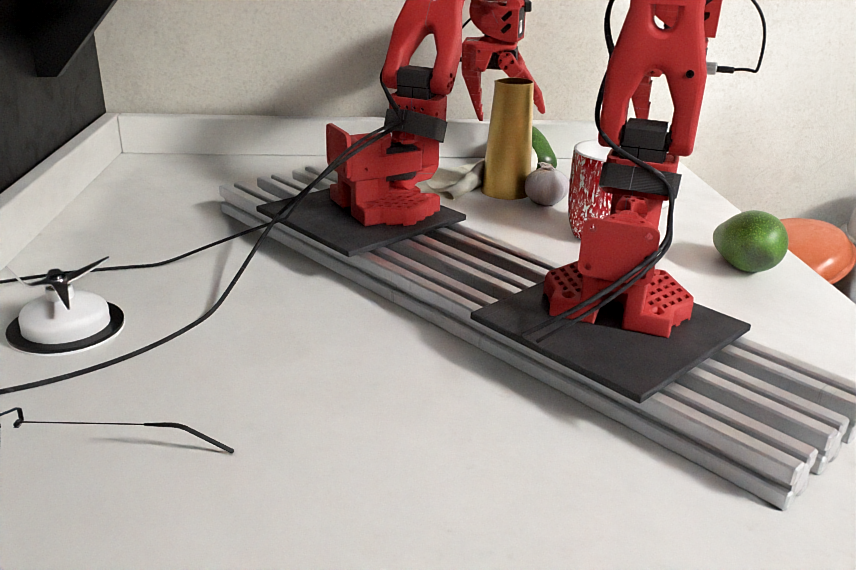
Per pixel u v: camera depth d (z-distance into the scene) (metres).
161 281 0.687
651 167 0.572
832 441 0.466
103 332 0.592
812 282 0.731
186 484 0.449
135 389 0.534
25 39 0.791
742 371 0.543
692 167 1.125
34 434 0.486
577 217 0.791
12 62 0.762
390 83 0.757
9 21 0.756
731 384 0.508
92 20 0.797
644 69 0.557
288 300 0.662
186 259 0.731
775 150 1.123
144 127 1.015
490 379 0.560
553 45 1.035
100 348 0.581
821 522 0.438
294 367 0.566
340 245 0.681
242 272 0.662
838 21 1.048
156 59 1.008
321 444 0.486
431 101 0.744
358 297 0.672
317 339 0.604
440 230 0.737
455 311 0.605
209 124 1.020
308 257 0.745
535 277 0.662
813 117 1.105
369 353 0.587
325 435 0.494
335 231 0.710
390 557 0.403
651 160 0.580
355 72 1.033
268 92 1.036
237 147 1.035
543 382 0.559
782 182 1.145
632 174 0.580
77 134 0.930
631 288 0.542
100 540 0.408
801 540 0.425
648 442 0.499
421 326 0.628
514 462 0.476
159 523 0.420
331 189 0.779
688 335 0.554
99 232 0.783
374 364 0.574
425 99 0.748
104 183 0.919
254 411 0.515
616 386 0.493
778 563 0.409
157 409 0.514
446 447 0.487
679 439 0.484
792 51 1.061
